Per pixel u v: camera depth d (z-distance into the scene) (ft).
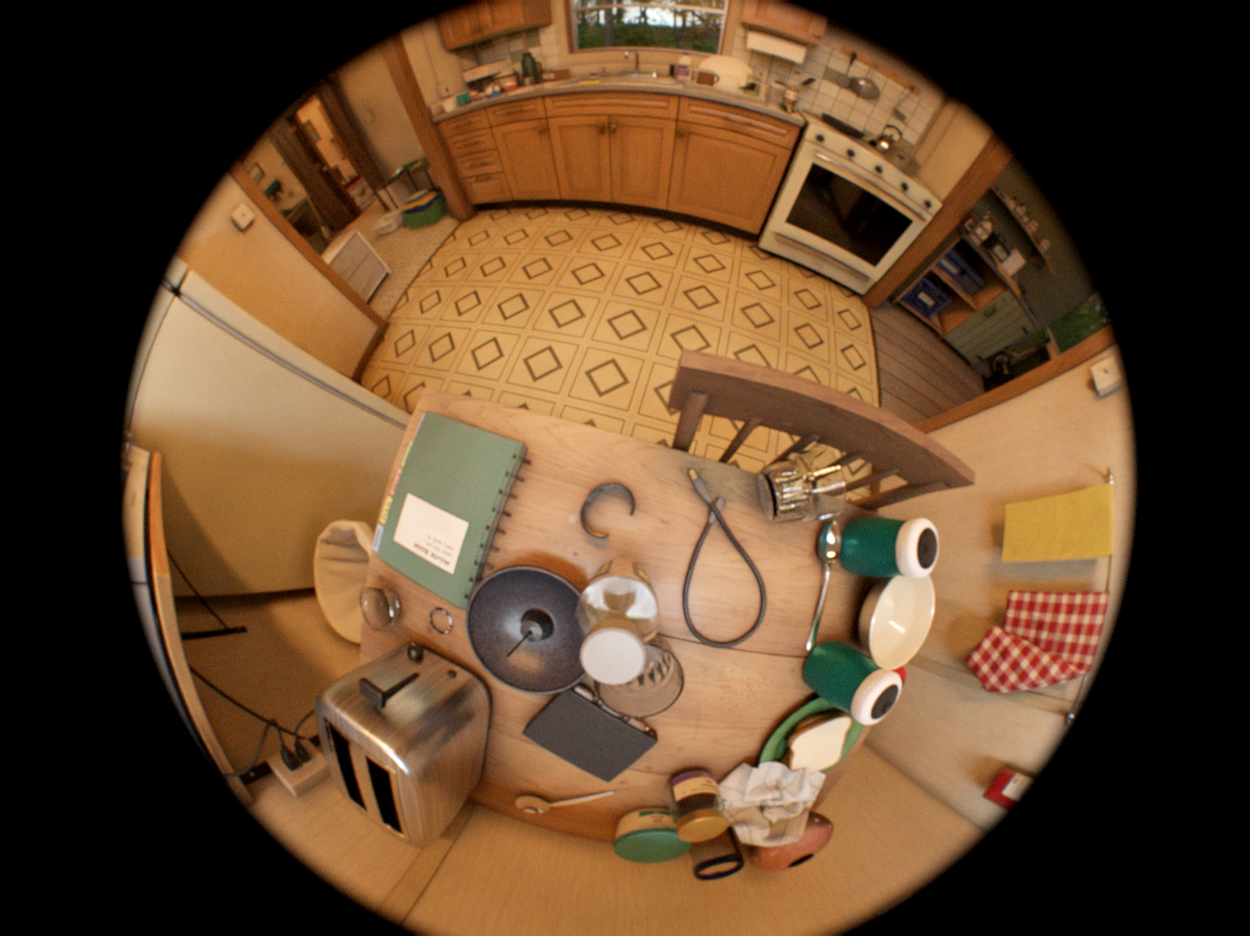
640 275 4.269
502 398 3.873
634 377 3.924
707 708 1.026
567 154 3.193
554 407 3.847
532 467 1.200
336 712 0.433
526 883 0.414
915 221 2.044
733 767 0.955
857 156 1.644
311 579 1.859
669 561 1.139
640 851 0.673
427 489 1.119
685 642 1.083
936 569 2.092
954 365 4.215
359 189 4.502
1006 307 2.037
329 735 0.402
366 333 3.747
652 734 0.958
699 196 3.712
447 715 0.708
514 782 0.927
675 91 1.684
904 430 0.726
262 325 0.860
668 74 1.846
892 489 1.134
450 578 1.058
